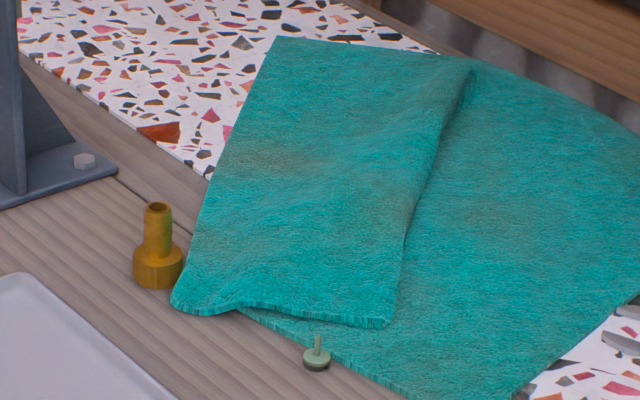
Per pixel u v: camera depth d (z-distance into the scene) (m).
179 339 0.842
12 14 0.883
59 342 0.828
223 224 0.933
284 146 1.017
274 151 1.011
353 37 1.177
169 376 0.813
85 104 1.070
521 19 1.194
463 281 0.890
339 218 0.918
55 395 0.789
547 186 0.987
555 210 0.962
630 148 1.035
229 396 0.801
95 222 0.940
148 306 0.867
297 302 0.854
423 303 0.869
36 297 0.858
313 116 1.055
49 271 0.893
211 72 1.115
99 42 1.149
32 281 0.856
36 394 0.789
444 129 1.047
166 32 1.169
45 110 0.984
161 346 0.836
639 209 0.968
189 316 0.861
